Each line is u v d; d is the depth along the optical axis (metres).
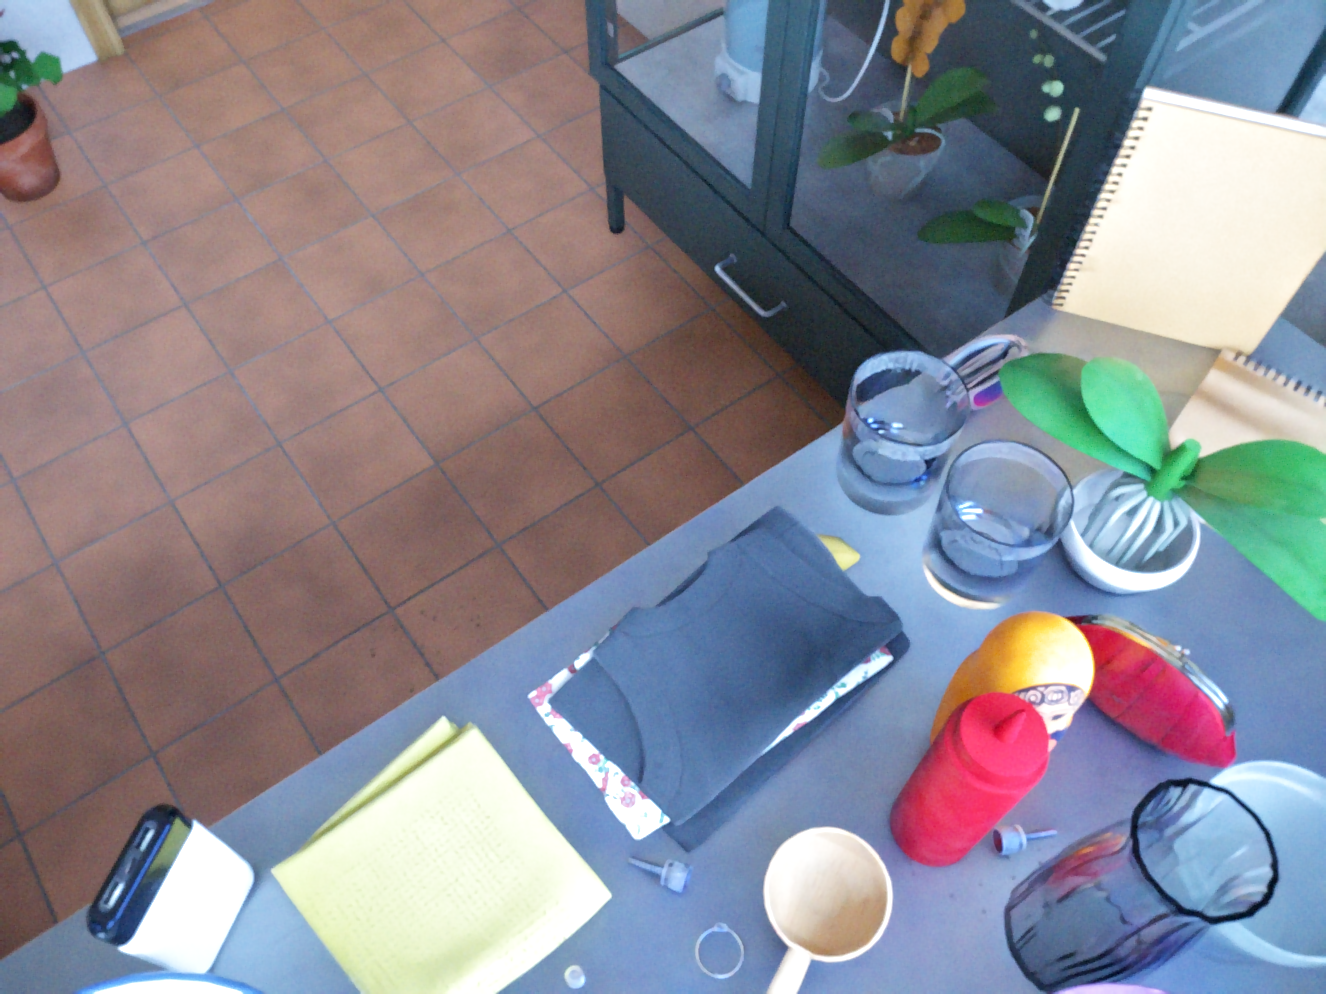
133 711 1.667
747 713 0.743
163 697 1.679
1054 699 0.604
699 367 2.017
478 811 0.705
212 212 2.225
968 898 0.698
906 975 0.674
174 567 1.797
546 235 2.192
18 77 2.090
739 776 0.734
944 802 0.613
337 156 2.312
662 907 0.695
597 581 0.816
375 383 1.996
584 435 1.936
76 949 0.681
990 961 0.678
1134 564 0.816
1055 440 0.884
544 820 0.701
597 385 1.995
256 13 2.567
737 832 0.720
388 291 2.113
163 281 2.126
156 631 1.737
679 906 0.695
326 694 1.682
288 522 1.842
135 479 1.887
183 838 0.599
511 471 1.896
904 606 0.806
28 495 1.870
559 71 2.458
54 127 2.358
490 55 2.487
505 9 2.576
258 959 0.678
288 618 1.749
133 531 1.833
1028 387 0.772
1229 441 0.871
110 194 2.251
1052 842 0.716
